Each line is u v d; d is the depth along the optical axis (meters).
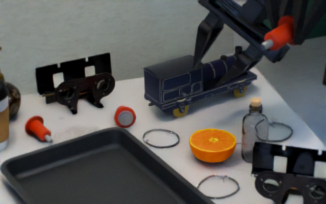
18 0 1.534
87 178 1.159
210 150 1.166
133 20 1.649
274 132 1.273
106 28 1.634
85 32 1.620
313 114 1.471
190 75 1.300
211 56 1.761
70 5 1.581
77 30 1.611
